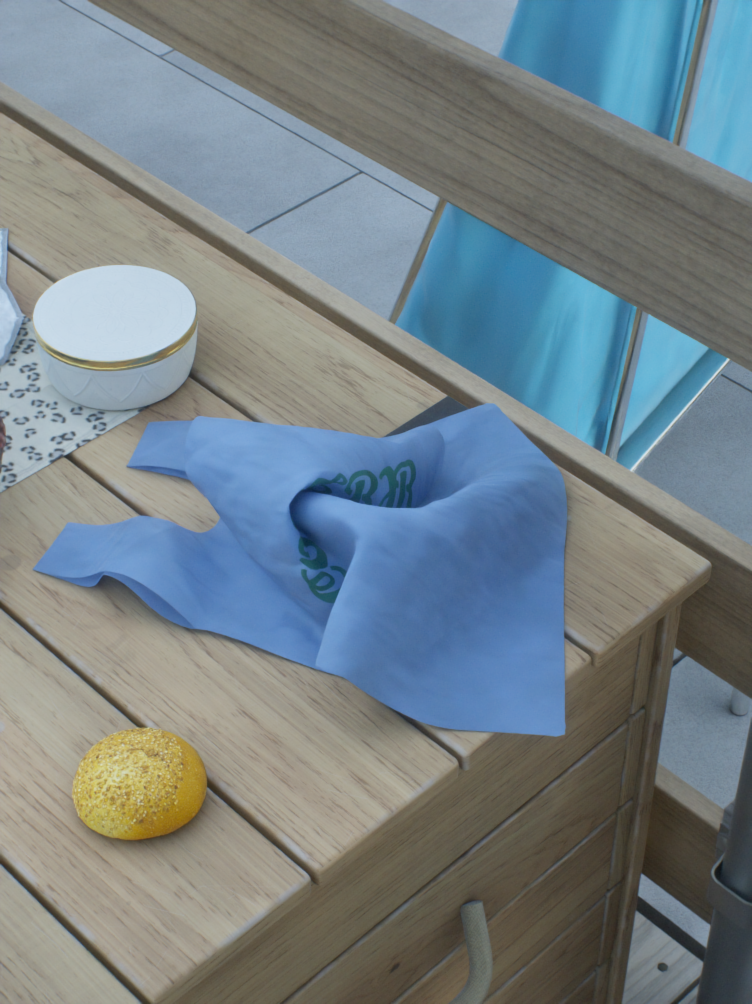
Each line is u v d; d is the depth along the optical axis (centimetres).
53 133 174.6
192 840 108.3
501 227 134.2
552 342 173.3
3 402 136.8
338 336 142.5
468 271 174.0
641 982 170.9
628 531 126.9
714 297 122.0
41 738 113.9
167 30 152.8
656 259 124.2
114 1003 100.6
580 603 122.0
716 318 122.8
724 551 133.9
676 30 158.2
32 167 159.6
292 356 140.8
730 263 119.5
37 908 105.0
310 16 138.4
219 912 104.7
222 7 145.8
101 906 105.1
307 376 139.1
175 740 110.0
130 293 137.9
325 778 111.6
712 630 138.9
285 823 109.2
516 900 135.2
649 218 122.9
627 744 135.6
